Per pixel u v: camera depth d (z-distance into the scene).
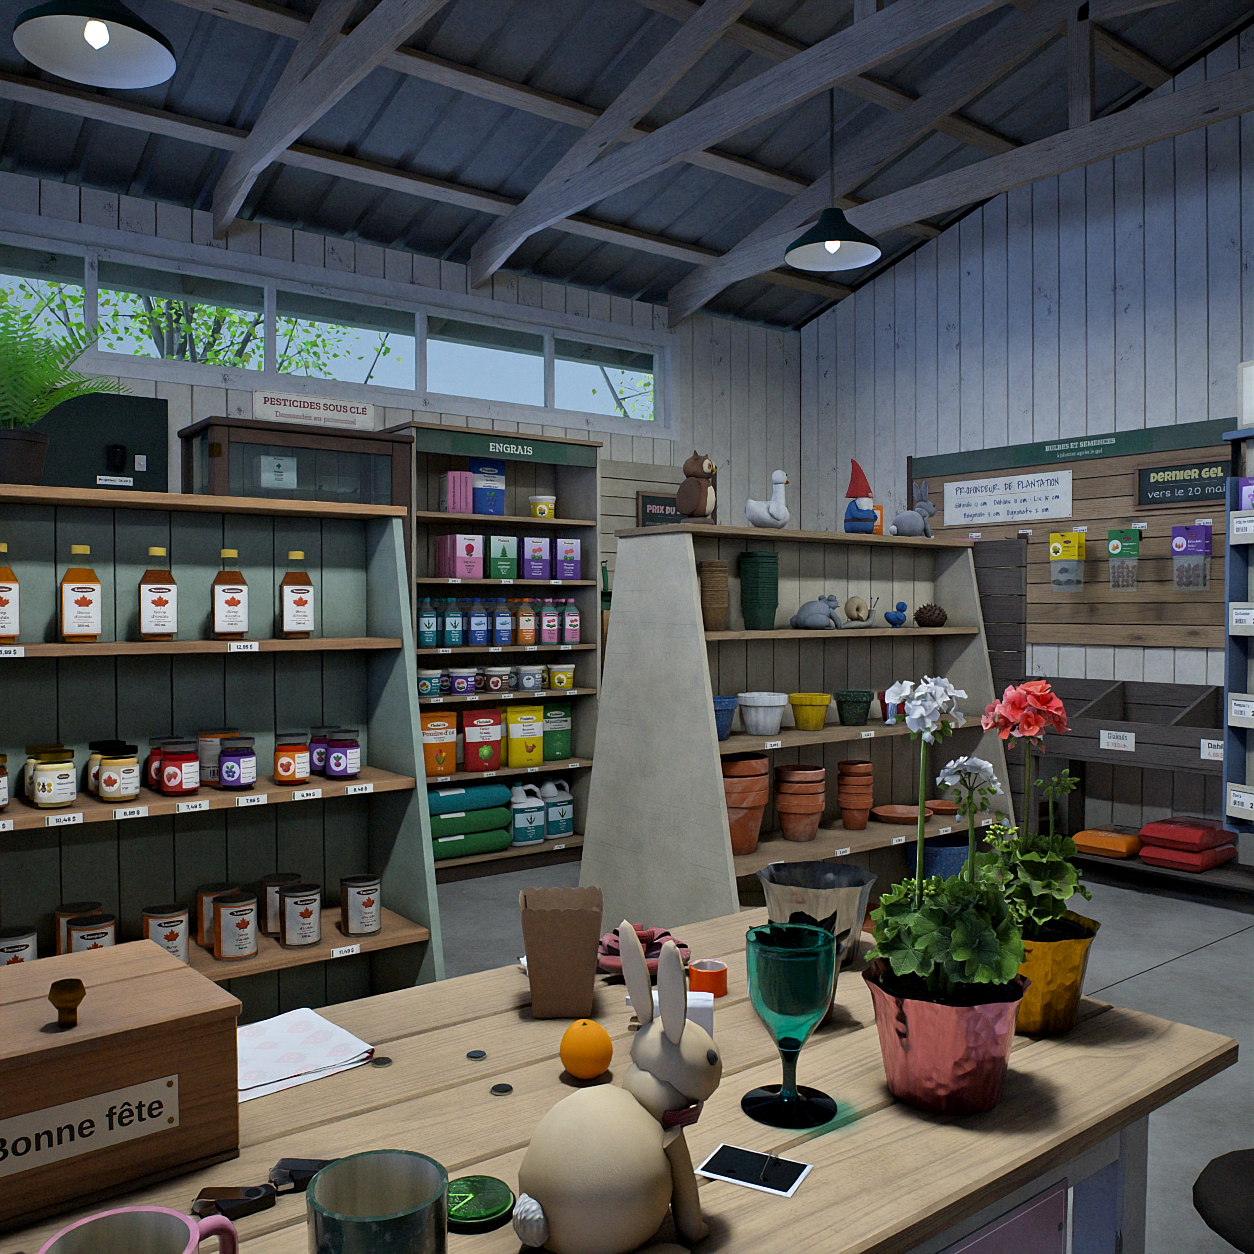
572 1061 0.994
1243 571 2.130
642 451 5.826
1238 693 2.100
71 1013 0.788
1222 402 4.616
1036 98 4.803
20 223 4.020
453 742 4.799
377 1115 0.936
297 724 2.509
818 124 4.728
